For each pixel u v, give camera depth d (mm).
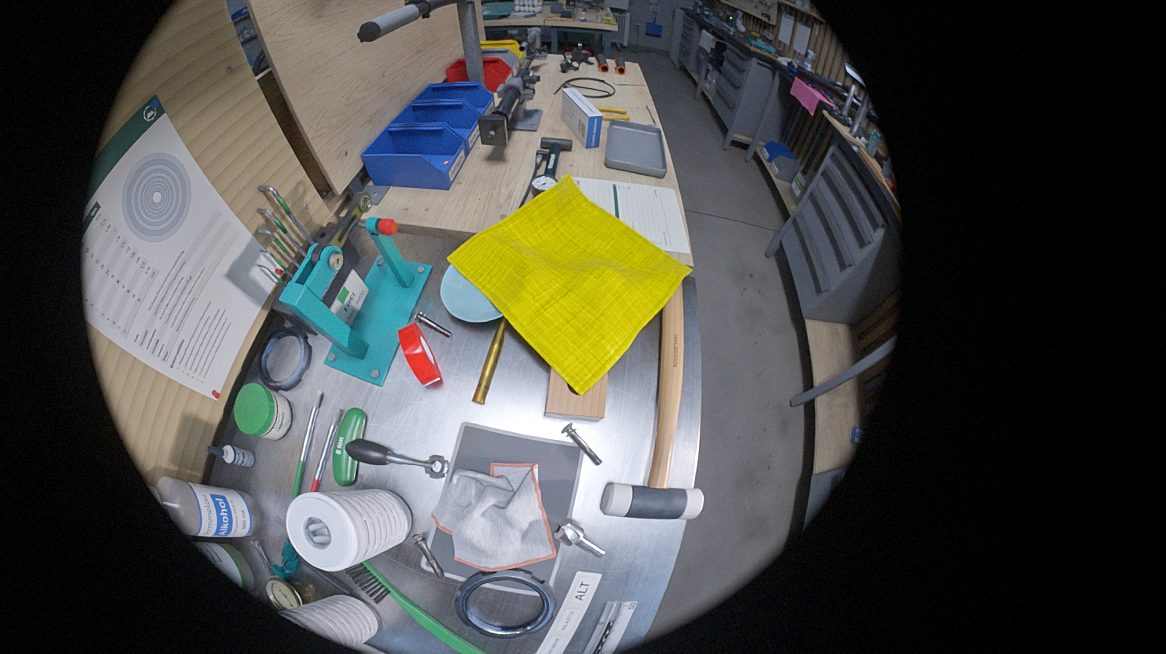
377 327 377
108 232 120
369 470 275
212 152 233
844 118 614
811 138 1316
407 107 616
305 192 394
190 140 200
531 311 339
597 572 187
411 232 511
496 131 494
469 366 343
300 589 158
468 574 198
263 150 305
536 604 171
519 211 447
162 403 177
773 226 1490
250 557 178
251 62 2788
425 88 671
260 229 317
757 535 564
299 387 338
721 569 527
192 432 212
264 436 270
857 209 599
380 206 529
